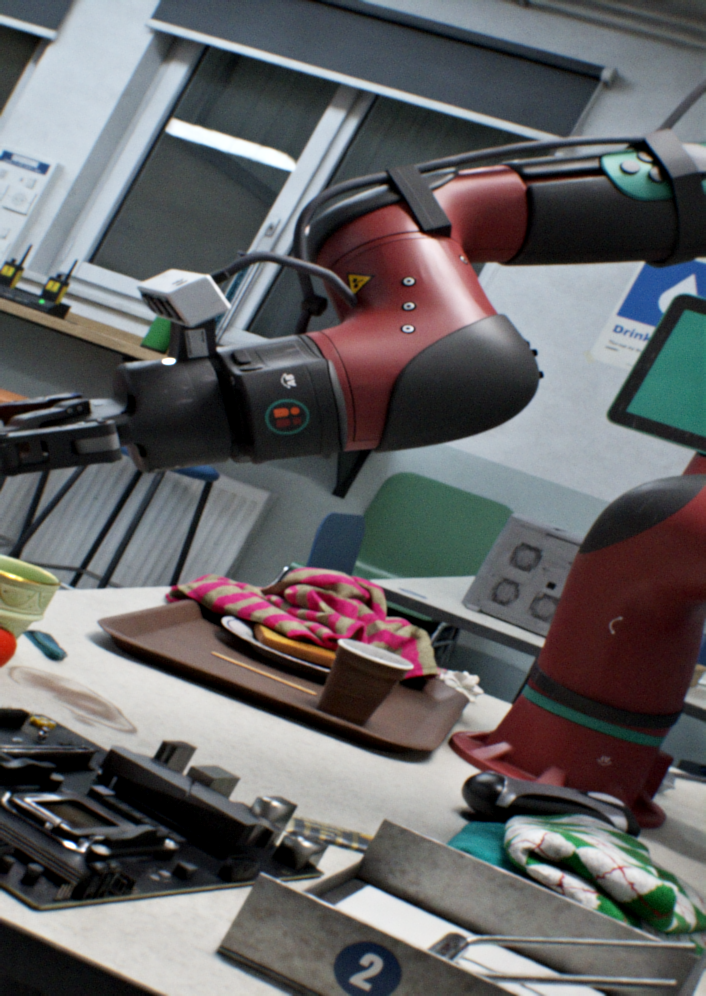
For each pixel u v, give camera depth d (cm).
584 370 422.3
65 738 96.9
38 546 448.0
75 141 465.1
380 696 132.6
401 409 82.4
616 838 102.6
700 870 125.7
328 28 444.3
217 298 78.0
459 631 408.9
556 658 137.5
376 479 434.6
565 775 134.2
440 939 78.3
